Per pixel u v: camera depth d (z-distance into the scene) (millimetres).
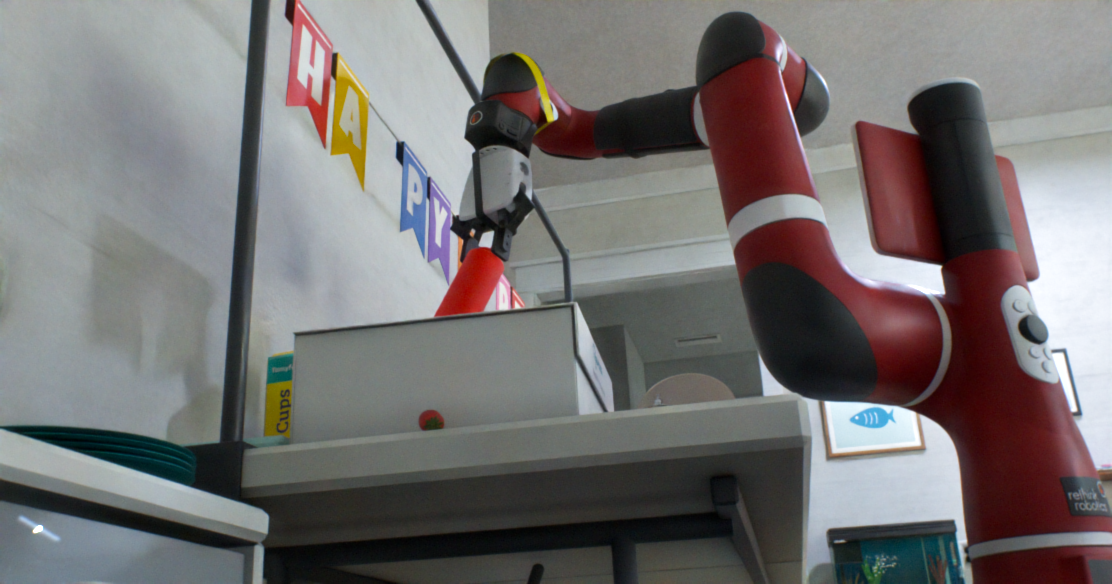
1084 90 4824
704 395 1135
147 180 1324
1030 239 1213
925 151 1167
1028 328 1043
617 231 5418
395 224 2247
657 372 8557
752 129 1156
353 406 998
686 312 7481
